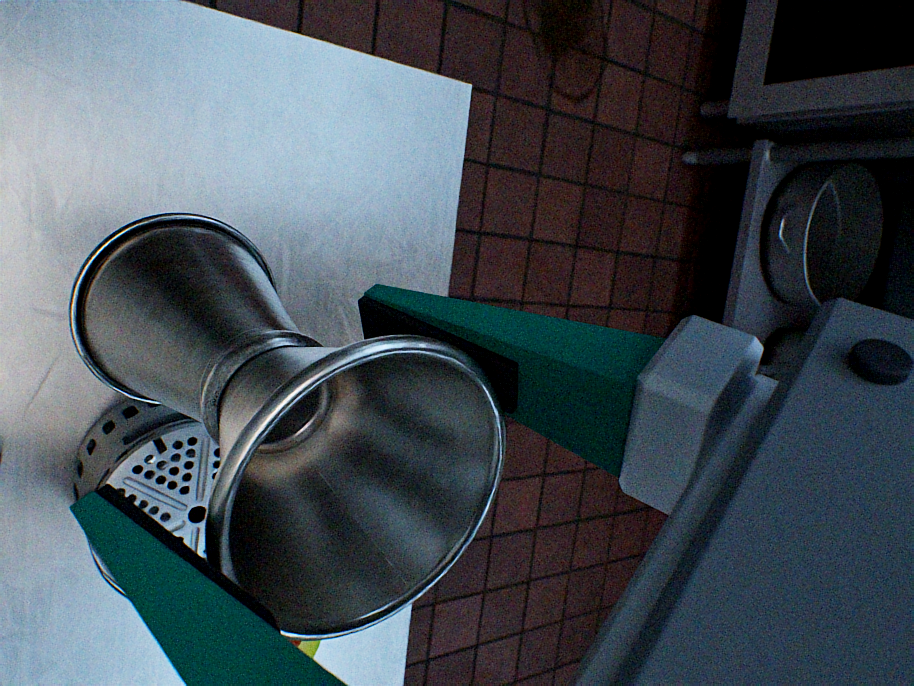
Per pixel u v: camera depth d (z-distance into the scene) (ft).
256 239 1.325
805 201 5.404
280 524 0.375
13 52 1.060
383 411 0.409
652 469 0.326
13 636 1.215
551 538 6.209
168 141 1.206
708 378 0.295
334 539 0.383
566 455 6.116
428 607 5.537
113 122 1.153
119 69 1.144
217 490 0.274
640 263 6.190
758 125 5.783
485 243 5.179
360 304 0.390
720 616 0.177
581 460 6.240
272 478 0.402
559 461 6.080
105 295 0.480
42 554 1.216
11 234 1.102
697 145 6.325
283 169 1.329
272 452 0.419
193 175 1.239
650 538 7.054
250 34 1.249
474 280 5.196
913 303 6.849
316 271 1.407
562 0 5.152
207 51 1.214
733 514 0.201
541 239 5.482
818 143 5.218
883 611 0.177
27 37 1.066
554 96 5.286
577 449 0.357
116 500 0.288
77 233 1.154
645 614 0.231
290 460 0.419
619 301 6.128
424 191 1.514
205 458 1.115
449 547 0.377
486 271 5.233
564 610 6.505
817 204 6.065
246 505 0.362
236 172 1.281
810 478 0.209
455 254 5.044
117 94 1.149
